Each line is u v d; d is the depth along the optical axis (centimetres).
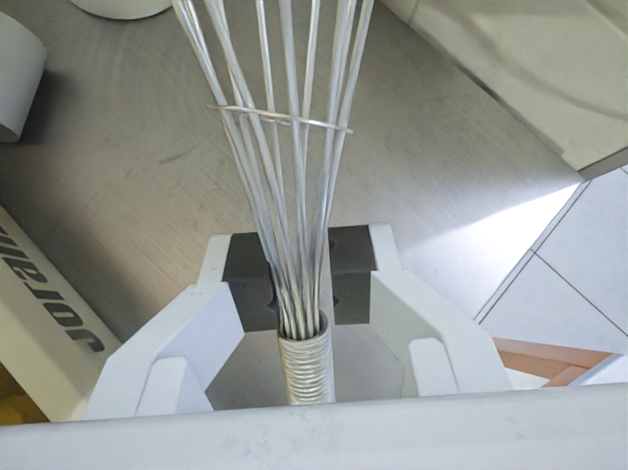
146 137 28.4
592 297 120.4
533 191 30.5
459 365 6.0
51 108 28.1
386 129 30.4
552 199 30.6
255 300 8.2
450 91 31.7
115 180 27.5
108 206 27.1
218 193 28.1
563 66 28.0
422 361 6.0
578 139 31.6
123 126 28.4
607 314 119.7
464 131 31.0
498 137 31.2
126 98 28.8
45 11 29.6
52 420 14.5
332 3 32.3
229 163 28.6
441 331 6.4
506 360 70.1
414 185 29.7
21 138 27.5
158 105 29.0
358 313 8.7
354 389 26.2
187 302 7.3
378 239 8.5
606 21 23.9
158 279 26.4
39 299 20.5
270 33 31.1
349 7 6.8
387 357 26.8
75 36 29.5
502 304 117.1
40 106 28.1
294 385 9.6
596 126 29.6
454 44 33.5
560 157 31.5
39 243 26.1
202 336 7.5
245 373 25.7
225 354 8.4
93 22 29.8
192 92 29.5
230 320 8.2
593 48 25.6
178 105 29.1
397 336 7.8
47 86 28.4
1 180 26.8
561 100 30.1
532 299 118.4
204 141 28.8
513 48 29.8
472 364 6.0
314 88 30.5
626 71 25.2
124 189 27.4
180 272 26.7
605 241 124.7
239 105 7.5
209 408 7.2
